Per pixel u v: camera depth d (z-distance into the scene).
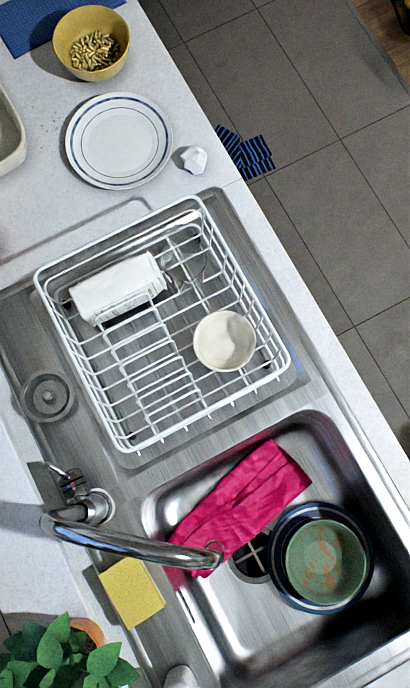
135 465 1.044
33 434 1.049
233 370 1.004
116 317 1.099
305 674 1.019
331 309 2.023
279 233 2.081
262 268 1.107
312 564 1.154
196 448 1.042
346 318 2.017
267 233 1.125
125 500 1.025
